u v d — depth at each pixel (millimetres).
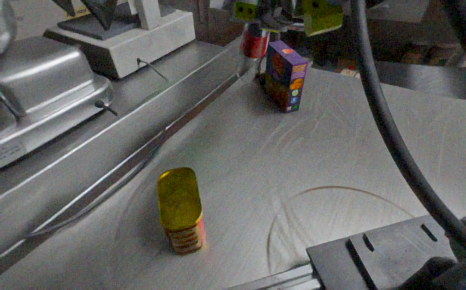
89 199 489
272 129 597
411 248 339
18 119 519
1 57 527
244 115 640
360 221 419
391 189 464
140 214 438
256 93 715
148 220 429
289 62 566
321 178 486
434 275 256
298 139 569
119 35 768
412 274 317
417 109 639
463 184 471
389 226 373
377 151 536
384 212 430
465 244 82
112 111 590
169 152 547
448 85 1207
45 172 400
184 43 940
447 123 597
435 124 595
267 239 399
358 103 665
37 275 372
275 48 619
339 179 484
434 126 590
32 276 372
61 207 445
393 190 463
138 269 371
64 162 421
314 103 671
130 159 544
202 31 2395
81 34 778
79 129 611
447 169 496
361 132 581
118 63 738
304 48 2370
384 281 311
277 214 431
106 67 762
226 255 383
